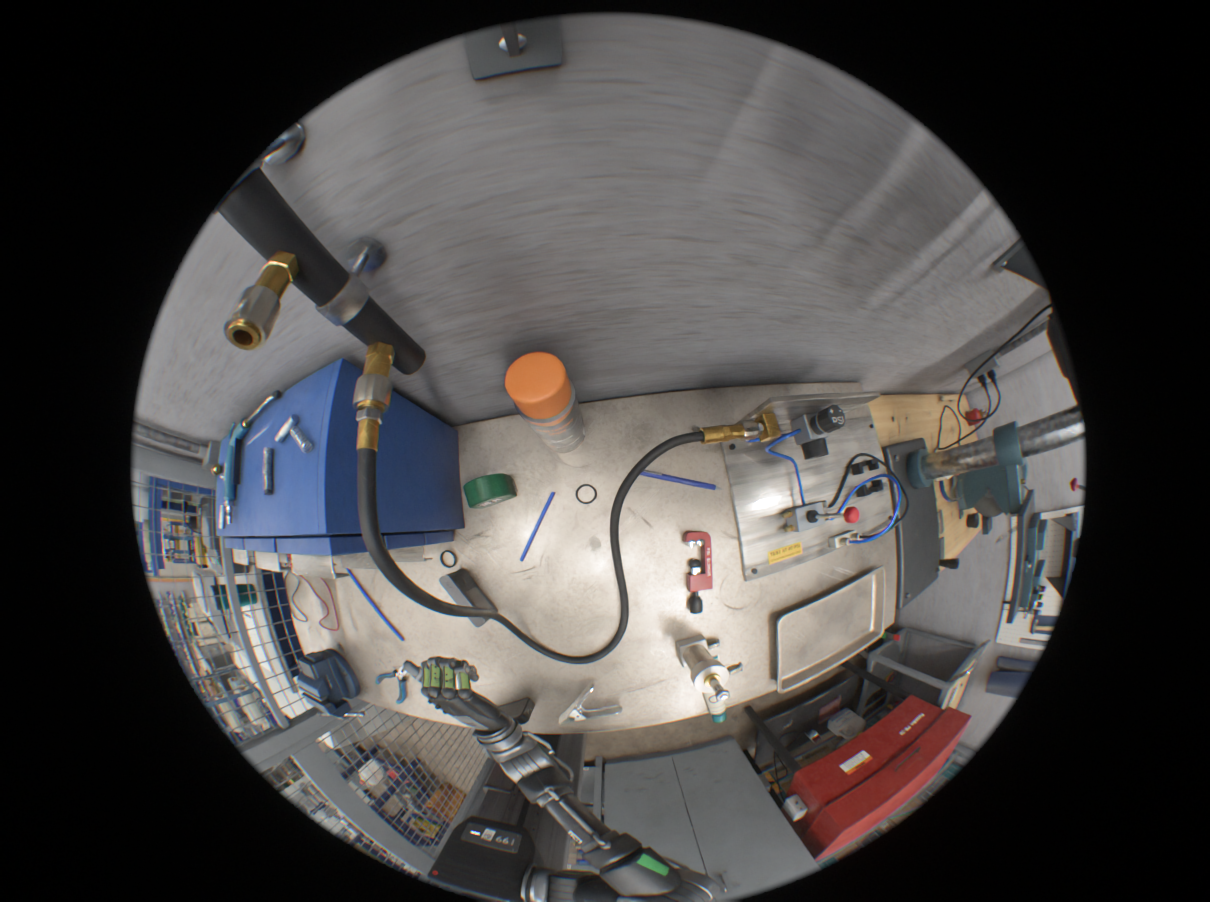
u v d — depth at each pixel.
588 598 0.398
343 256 0.098
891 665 0.744
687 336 0.306
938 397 0.593
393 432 0.268
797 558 0.397
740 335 0.308
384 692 0.341
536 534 0.416
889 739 0.339
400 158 0.054
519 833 0.152
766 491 0.419
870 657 0.928
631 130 0.071
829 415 0.292
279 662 0.296
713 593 0.399
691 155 0.088
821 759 0.469
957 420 0.576
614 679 0.371
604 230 0.151
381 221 0.090
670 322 0.275
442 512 0.355
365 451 0.127
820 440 0.332
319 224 0.063
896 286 0.170
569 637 0.386
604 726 0.349
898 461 0.496
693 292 0.228
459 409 0.399
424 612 0.386
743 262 0.185
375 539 0.123
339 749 0.653
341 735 0.376
